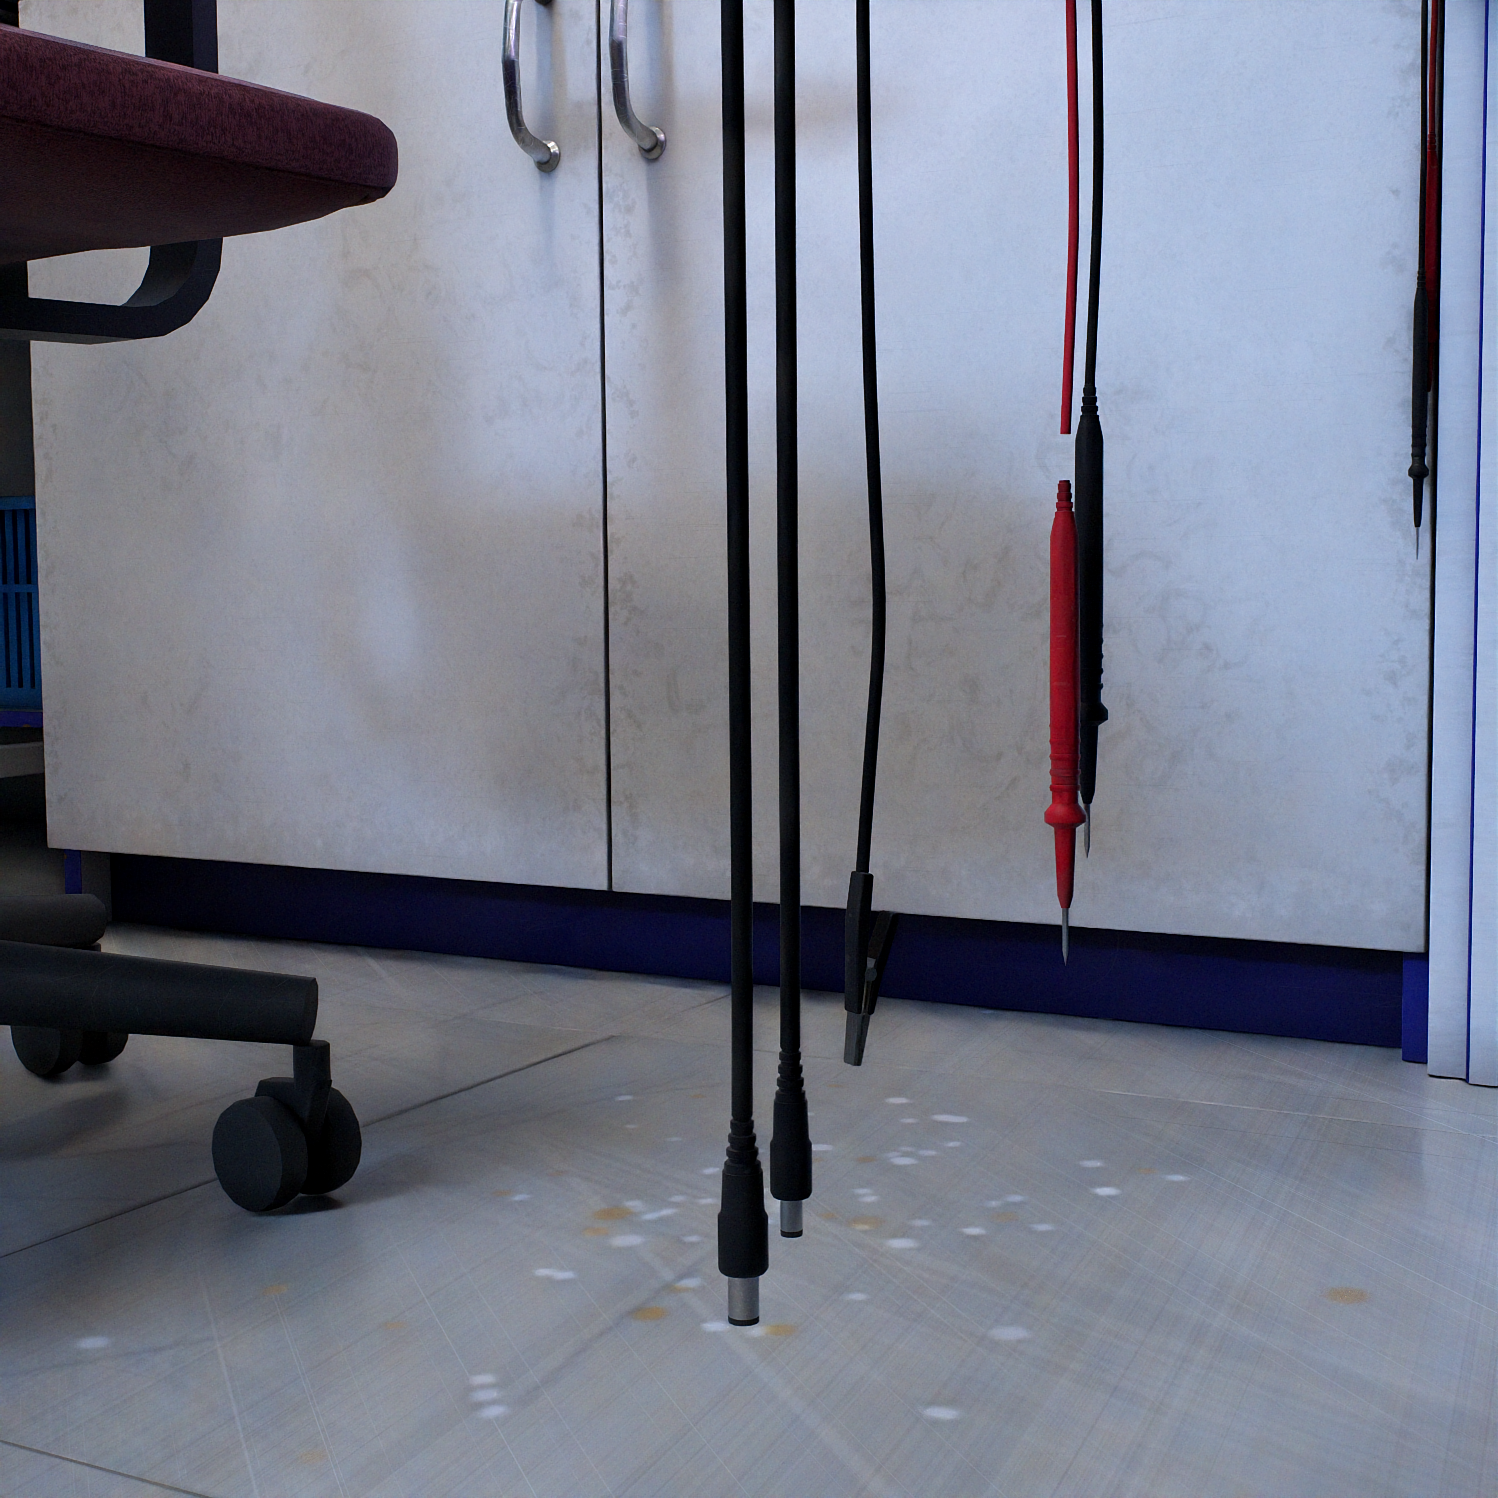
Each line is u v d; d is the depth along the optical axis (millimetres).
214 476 1564
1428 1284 815
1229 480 1193
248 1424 690
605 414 1399
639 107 1364
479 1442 674
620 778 1408
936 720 1292
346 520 1506
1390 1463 652
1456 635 1129
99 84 800
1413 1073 1161
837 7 1290
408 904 1569
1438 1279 821
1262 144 1170
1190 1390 712
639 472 1384
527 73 1404
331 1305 803
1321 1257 849
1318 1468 649
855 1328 773
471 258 1437
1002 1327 773
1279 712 1188
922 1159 996
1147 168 1203
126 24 1575
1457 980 1141
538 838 1444
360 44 1470
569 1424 688
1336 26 1146
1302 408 1170
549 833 1439
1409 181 1133
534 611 1432
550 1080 1159
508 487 1435
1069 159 661
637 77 1363
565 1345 759
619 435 1389
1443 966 1144
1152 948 1288
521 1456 663
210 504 1568
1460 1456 657
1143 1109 1085
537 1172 980
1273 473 1180
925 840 1302
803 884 1346
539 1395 712
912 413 1285
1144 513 1218
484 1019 1328
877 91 1281
